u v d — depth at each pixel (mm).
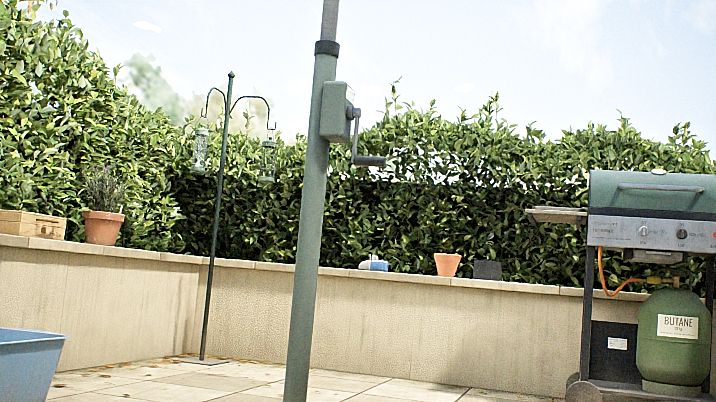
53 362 2539
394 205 4729
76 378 3119
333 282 4191
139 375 3351
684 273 4134
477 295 3976
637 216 3303
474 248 4473
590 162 4299
